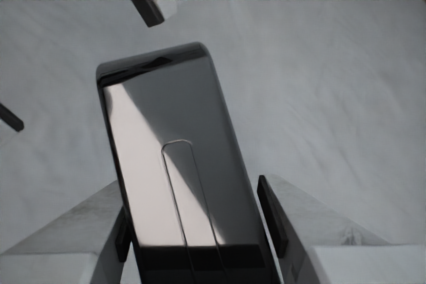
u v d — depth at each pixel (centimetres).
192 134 7.8
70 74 32.9
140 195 7.4
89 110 31.9
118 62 8.4
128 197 7.4
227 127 7.9
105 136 31.2
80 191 28.8
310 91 39.3
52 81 32.1
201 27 39.2
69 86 32.3
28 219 27.0
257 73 38.5
